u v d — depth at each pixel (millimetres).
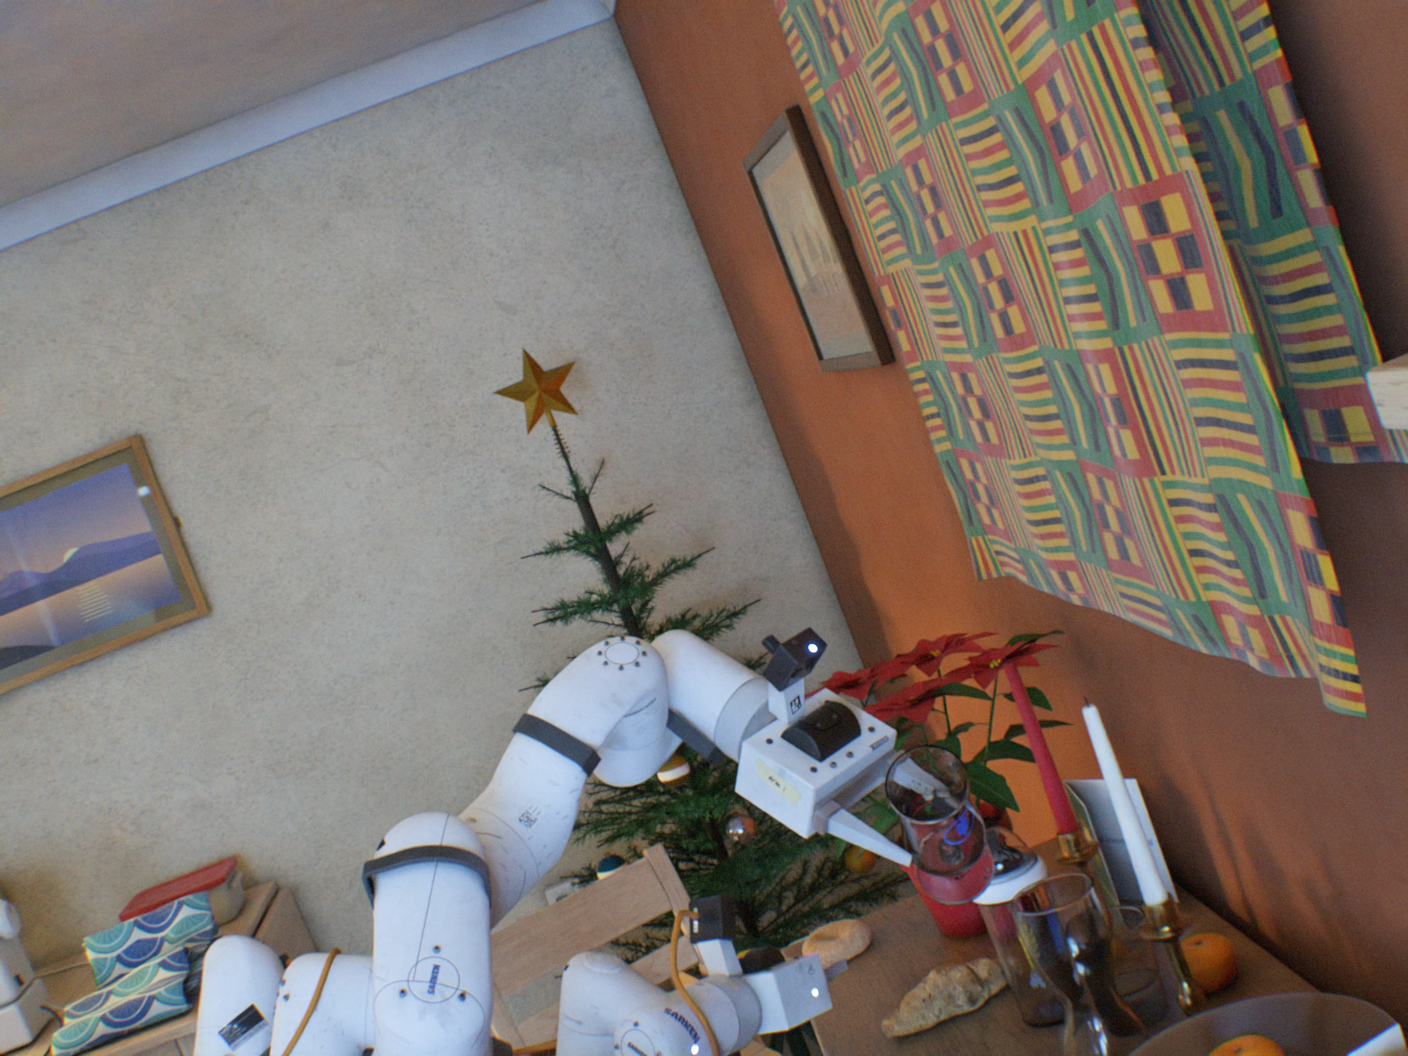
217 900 3540
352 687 3818
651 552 3854
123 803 3792
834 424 3007
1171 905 1430
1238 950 1611
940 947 1904
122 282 3727
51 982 3598
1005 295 1390
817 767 1376
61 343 3724
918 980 1837
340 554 3799
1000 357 1467
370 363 3780
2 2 2392
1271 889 1564
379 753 3831
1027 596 2086
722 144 3016
